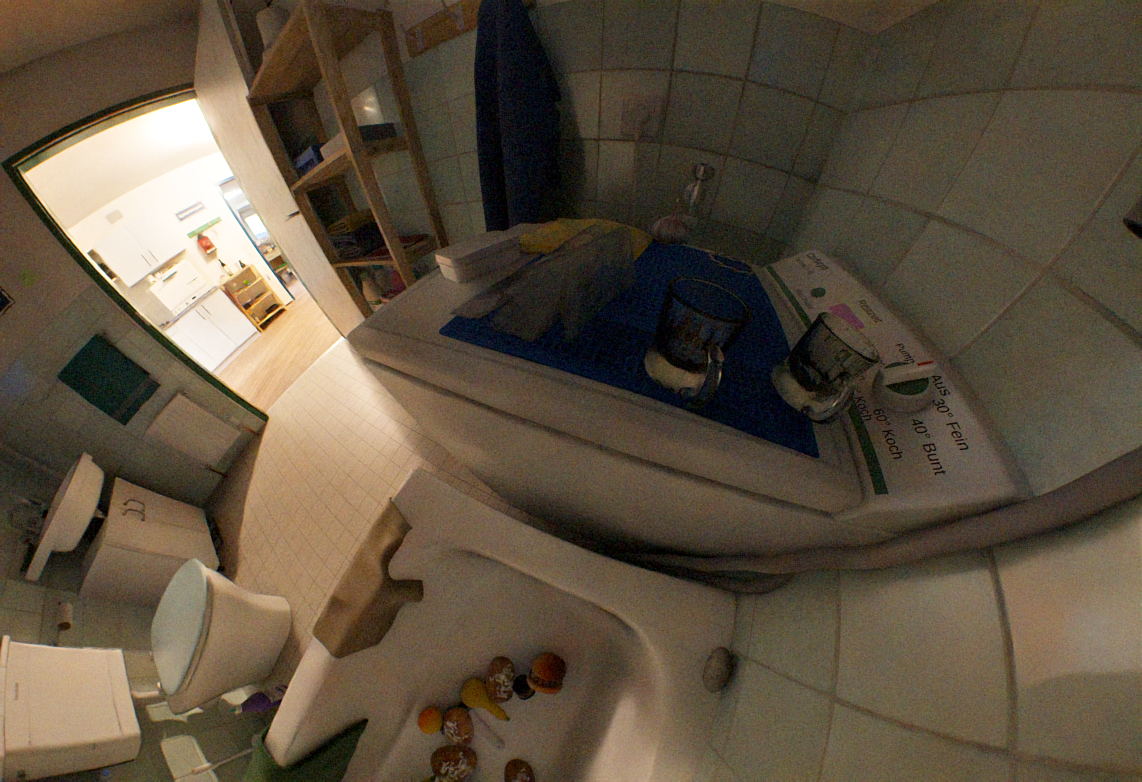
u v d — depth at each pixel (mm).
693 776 113
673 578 309
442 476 962
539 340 161
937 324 94
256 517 717
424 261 867
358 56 245
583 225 333
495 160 429
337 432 1085
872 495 83
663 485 151
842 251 227
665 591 297
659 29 178
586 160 433
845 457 100
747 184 344
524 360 152
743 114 247
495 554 340
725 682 184
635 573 318
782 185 310
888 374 91
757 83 194
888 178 120
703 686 199
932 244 88
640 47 214
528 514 874
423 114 397
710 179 339
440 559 392
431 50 256
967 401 54
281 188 502
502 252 241
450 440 315
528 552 342
